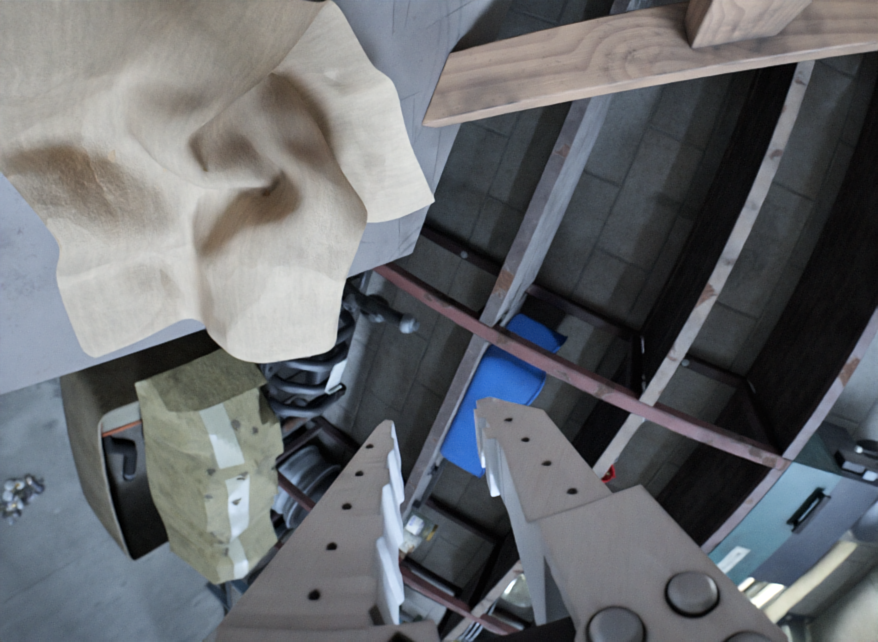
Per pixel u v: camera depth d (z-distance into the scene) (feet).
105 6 0.192
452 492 4.467
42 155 0.228
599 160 3.998
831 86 3.319
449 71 0.966
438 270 4.503
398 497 0.230
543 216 2.842
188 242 0.462
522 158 4.229
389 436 0.251
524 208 4.218
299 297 0.447
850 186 3.121
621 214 3.931
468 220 4.399
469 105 0.949
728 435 2.360
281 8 0.343
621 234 3.928
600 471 2.597
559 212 3.591
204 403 1.877
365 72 0.555
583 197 4.042
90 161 0.289
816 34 0.723
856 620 2.343
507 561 3.300
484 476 4.330
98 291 0.328
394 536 0.188
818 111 3.363
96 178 0.289
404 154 0.672
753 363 3.435
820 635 2.583
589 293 4.009
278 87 0.499
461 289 4.419
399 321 2.775
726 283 3.611
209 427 1.815
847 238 2.864
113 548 1.960
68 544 1.477
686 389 3.684
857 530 2.055
